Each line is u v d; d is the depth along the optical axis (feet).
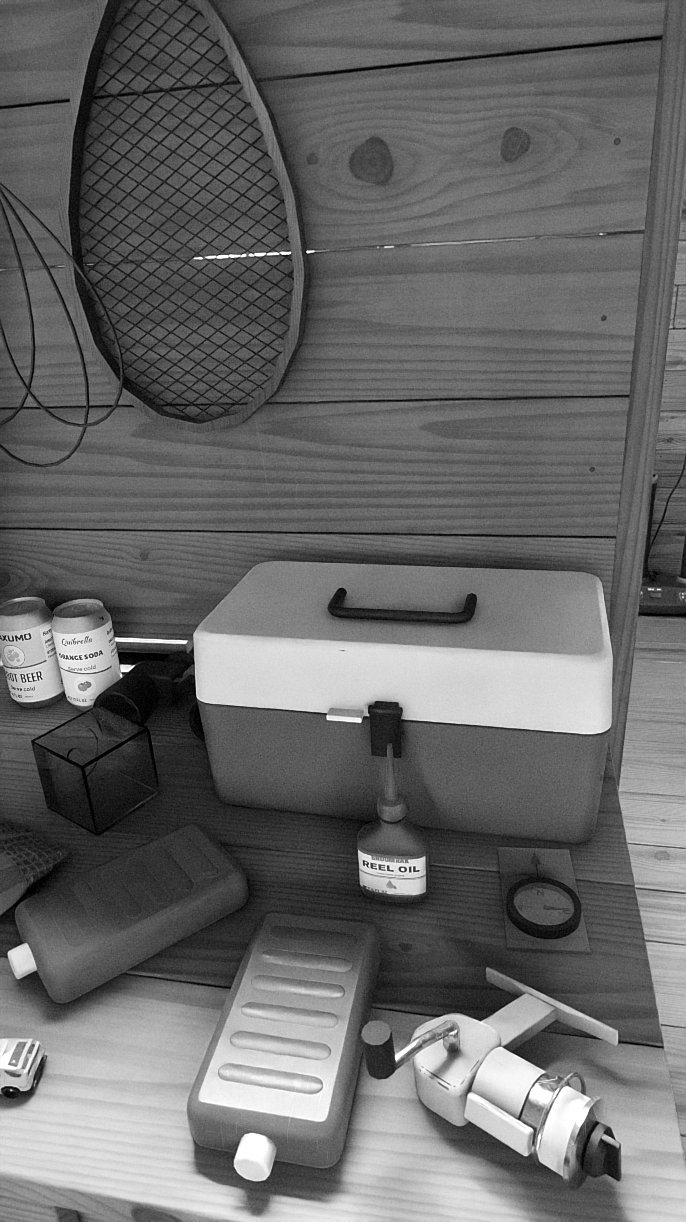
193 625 3.175
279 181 2.374
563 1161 1.369
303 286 2.483
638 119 2.208
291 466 2.822
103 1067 1.689
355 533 2.888
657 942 4.988
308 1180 1.460
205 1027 1.765
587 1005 1.766
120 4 2.346
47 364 2.849
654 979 4.724
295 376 2.689
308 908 2.074
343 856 2.253
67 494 3.048
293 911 2.067
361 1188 1.442
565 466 2.632
